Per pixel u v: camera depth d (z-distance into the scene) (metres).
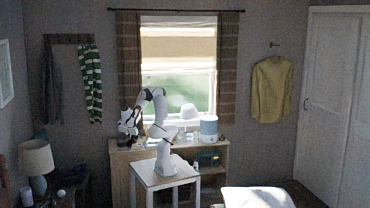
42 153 2.391
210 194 3.654
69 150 3.452
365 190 3.102
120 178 3.255
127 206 3.339
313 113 3.782
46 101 3.160
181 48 3.497
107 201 3.683
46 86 3.127
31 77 3.188
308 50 3.785
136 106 2.898
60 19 3.124
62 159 3.458
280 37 3.714
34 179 2.478
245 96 3.791
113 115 3.473
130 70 3.306
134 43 3.263
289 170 4.192
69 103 3.335
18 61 2.816
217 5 3.453
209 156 3.554
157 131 2.689
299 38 3.774
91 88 3.229
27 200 2.380
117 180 3.244
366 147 3.073
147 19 3.304
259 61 3.725
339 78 3.335
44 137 3.200
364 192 3.116
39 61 3.170
